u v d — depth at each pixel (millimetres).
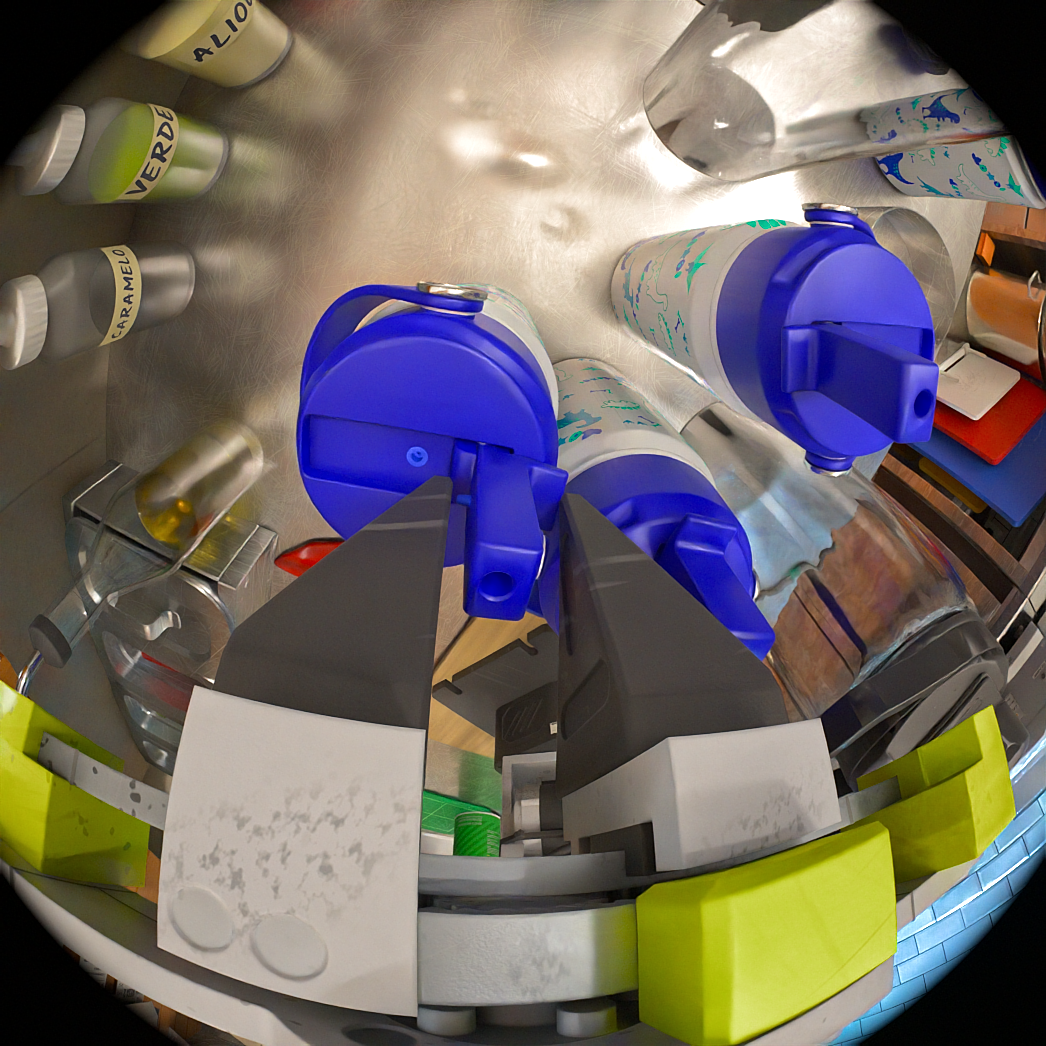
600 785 55
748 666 60
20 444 163
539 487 99
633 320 200
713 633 66
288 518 307
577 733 67
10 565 171
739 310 101
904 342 88
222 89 146
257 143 175
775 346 90
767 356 94
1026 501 557
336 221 210
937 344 195
